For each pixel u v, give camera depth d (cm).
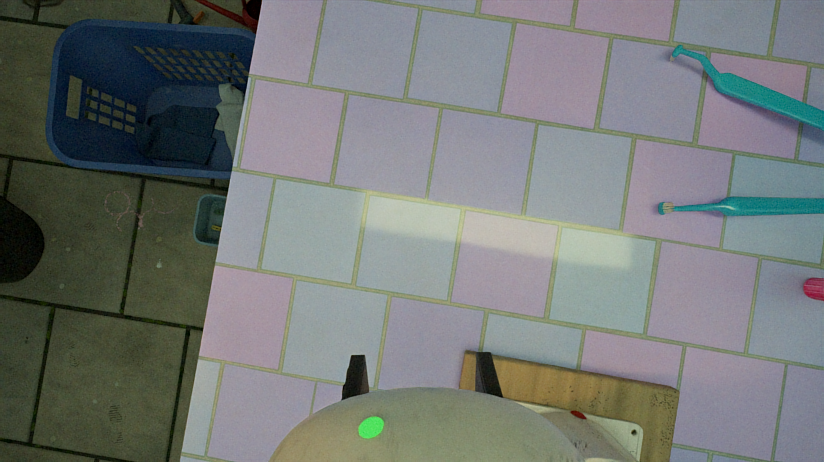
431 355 34.4
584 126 34.5
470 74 35.0
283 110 35.4
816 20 34.1
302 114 35.3
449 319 34.4
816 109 32.0
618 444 28.5
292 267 35.0
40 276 123.0
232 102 120.0
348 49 35.3
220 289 35.1
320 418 7.9
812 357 33.4
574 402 32.6
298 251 35.0
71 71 99.5
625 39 34.6
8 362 122.4
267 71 35.5
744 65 34.2
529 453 6.8
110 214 122.7
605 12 34.7
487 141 34.7
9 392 122.1
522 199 34.5
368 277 34.7
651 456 32.3
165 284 121.6
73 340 122.1
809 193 33.8
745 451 33.4
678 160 34.2
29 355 122.2
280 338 34.8
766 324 33.6
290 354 34.8
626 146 34.4
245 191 35.3
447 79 35.0
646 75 34.5
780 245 33.7
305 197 35.1
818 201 32.9
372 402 7.8
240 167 35.4
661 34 34.5
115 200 122.8
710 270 33.9
